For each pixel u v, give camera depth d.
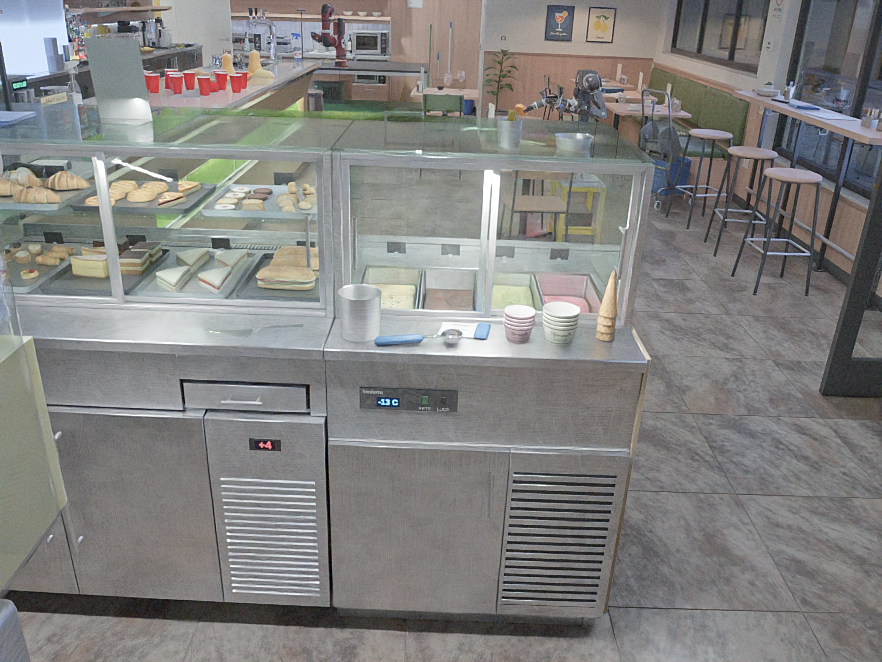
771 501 2.758
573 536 1.955
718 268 5.217
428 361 1.754
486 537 1.963
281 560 2.009
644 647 2.108
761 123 6.285
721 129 7.218
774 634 2.163
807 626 2.194
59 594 2.207
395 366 1.792
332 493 1.915
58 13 6.457
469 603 2.059
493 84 10.169
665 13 9.524
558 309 1.841
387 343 1.764
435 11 11.350
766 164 6.331
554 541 1.958
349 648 2.071
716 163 6.929
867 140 4.165
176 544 1.994
